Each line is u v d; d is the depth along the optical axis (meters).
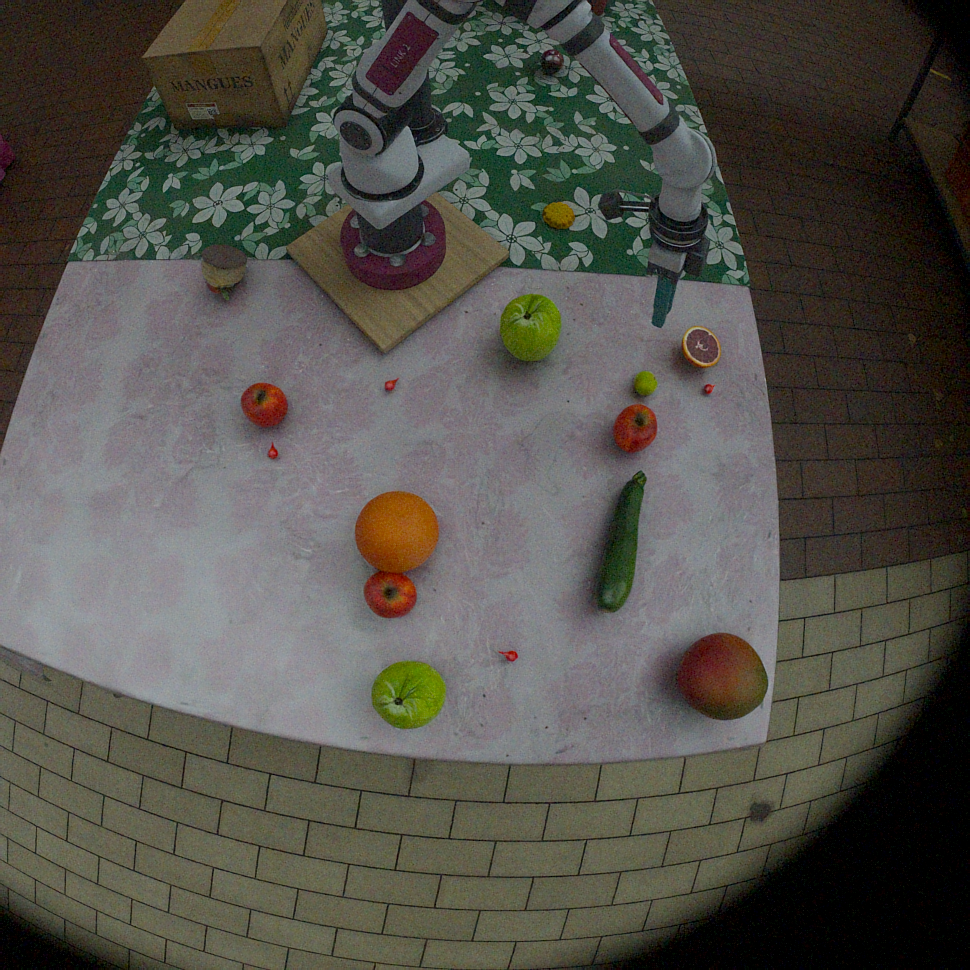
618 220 0.996
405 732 0.676
